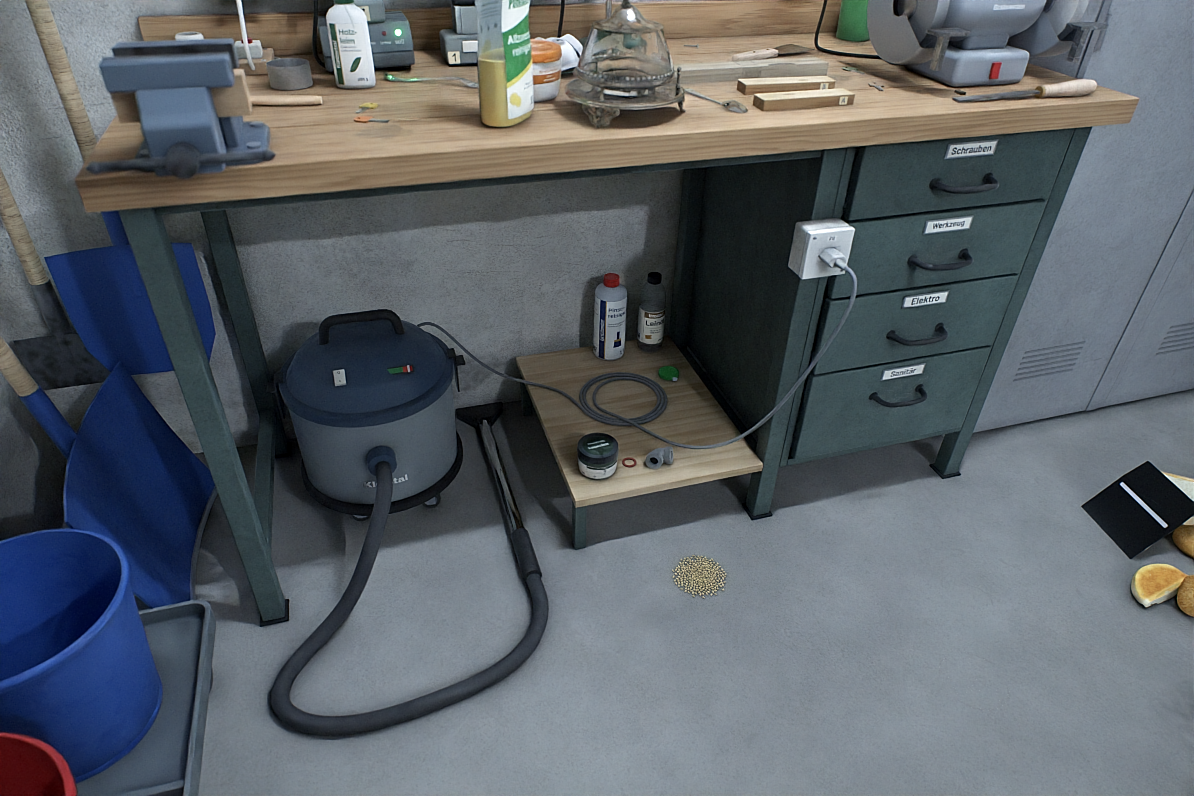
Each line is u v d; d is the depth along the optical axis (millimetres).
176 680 1227
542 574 1570
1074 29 1352
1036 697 1366
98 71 1375
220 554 1596
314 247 1663
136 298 1535
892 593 1549
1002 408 1940
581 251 1866
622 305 1848
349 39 1199
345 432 1455
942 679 1391
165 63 818
